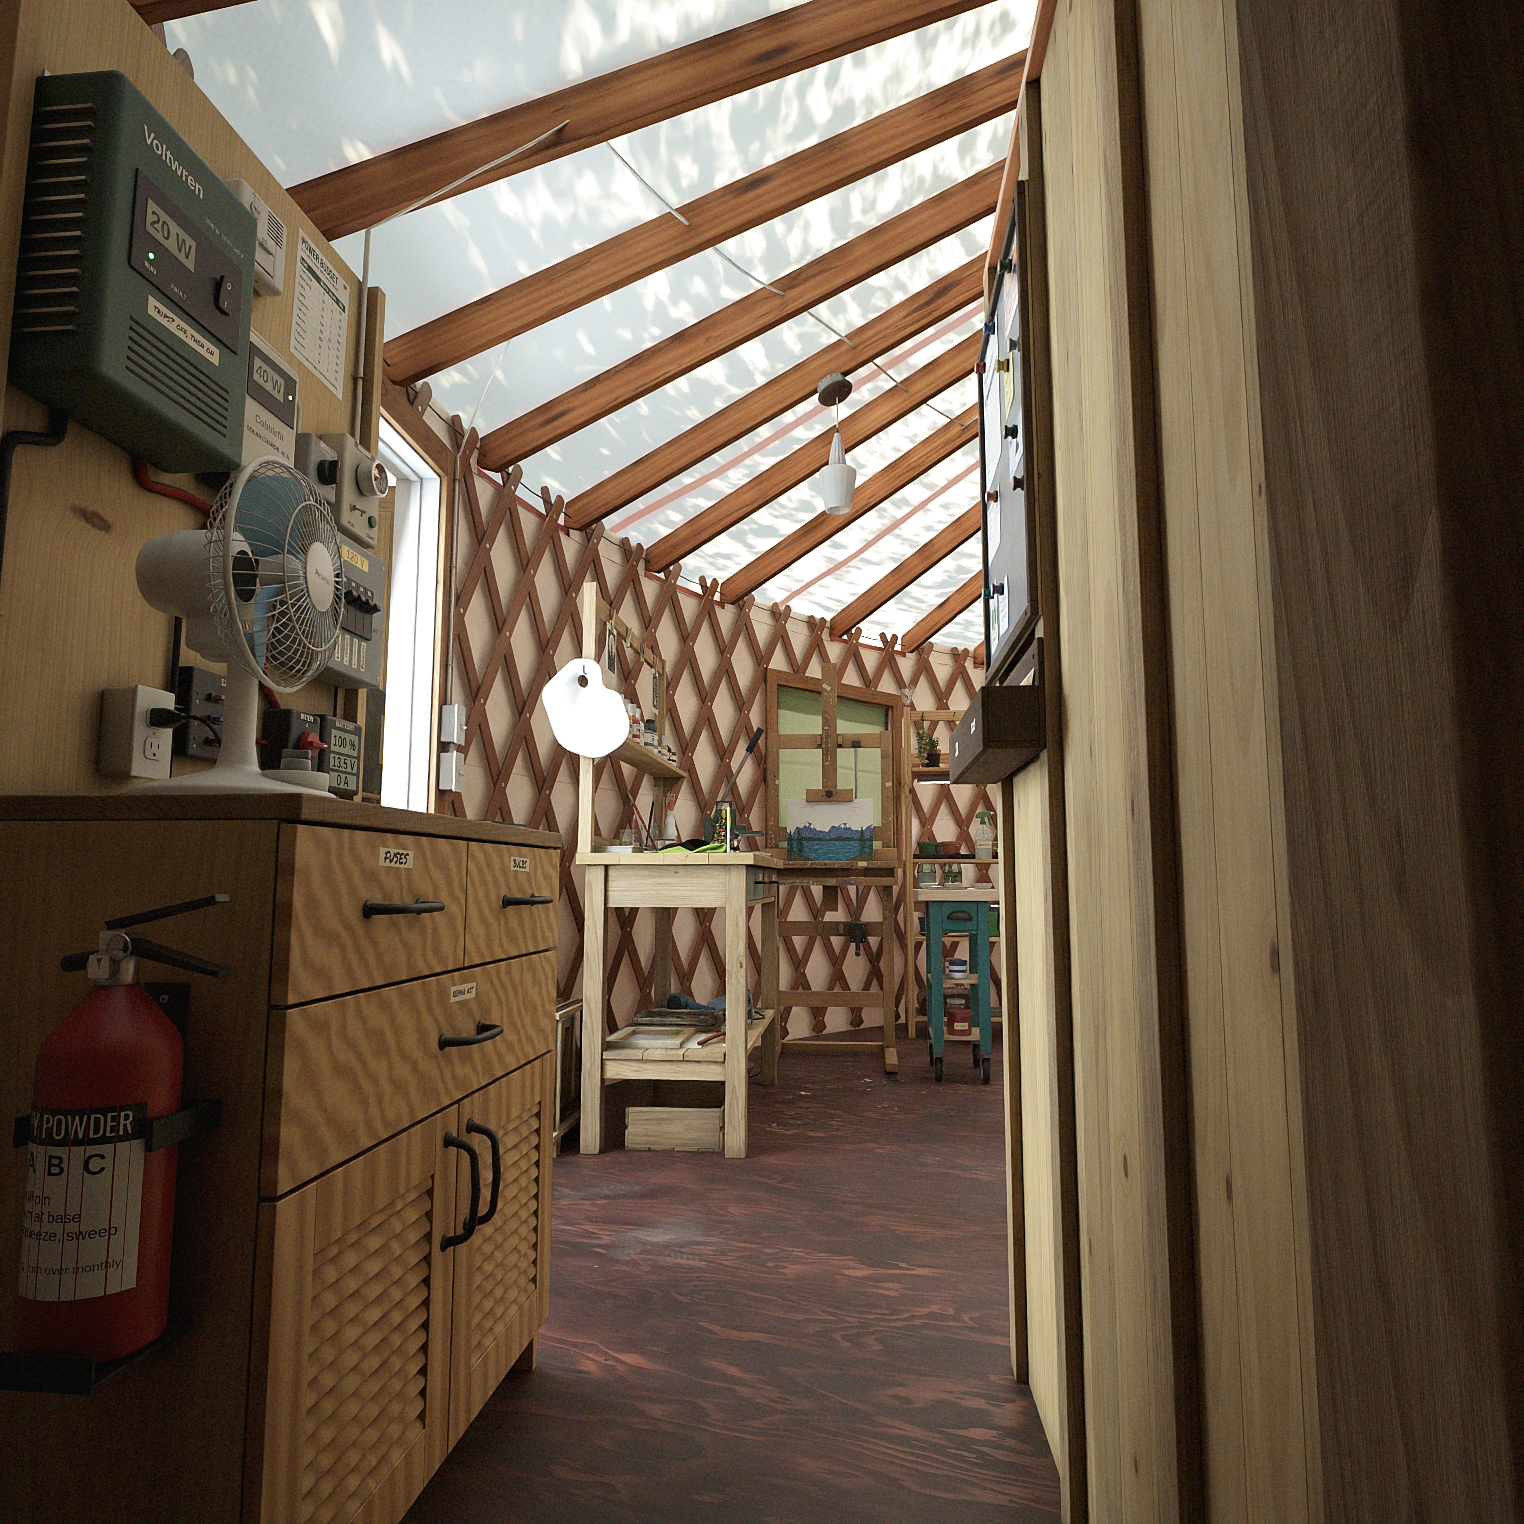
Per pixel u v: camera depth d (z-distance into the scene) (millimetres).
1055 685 1329
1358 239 237
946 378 3900
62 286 1100
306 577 1123
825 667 4771
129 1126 837
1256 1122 677
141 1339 835
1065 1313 1239
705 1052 3037
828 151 2693
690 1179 2759
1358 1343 243
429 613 2929
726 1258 2182
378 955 1116
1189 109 790
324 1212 999
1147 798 858
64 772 1184
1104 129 980
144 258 1157
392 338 2782
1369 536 234
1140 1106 962
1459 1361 201
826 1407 1563
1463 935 199
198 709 1389
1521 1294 186
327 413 1782
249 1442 895
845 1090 3934
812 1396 1597
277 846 960
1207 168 752
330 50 1895
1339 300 247
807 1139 3188
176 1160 889
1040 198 1409
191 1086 938
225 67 1856
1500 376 206
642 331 3124
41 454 1155
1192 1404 797
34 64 1116
